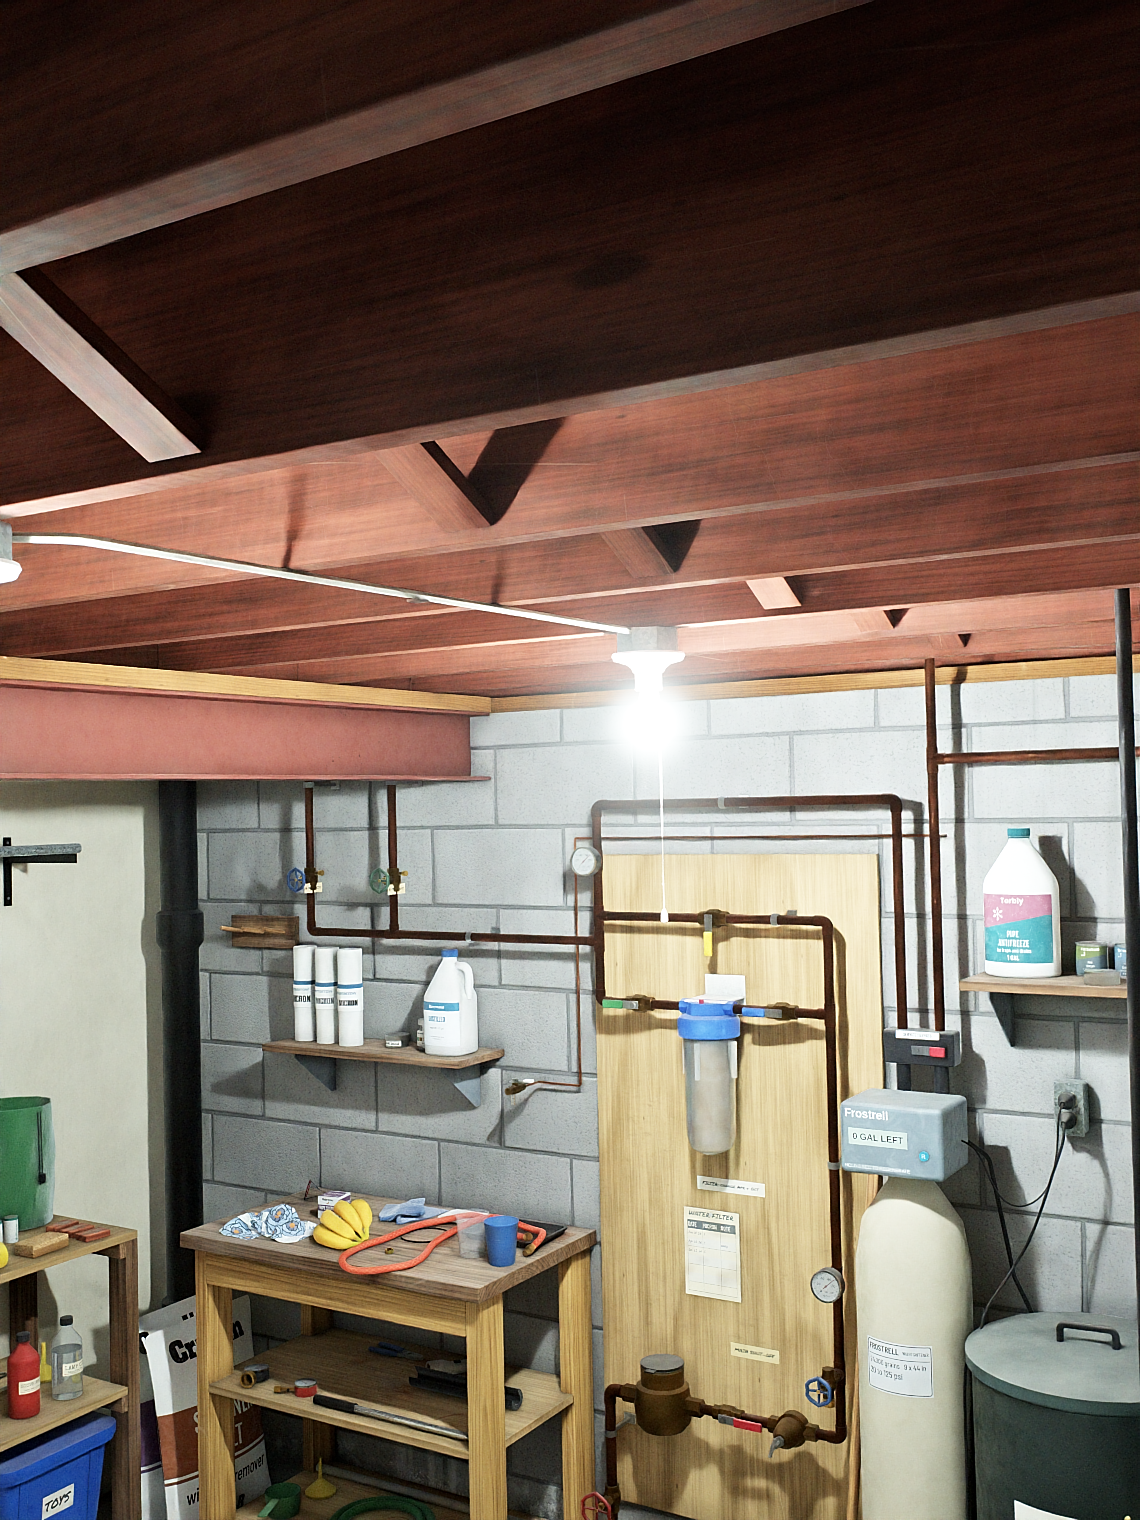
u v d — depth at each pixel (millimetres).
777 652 3130
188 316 1206
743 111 947
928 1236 2907
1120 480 1603
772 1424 3244
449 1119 3864
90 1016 4125
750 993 3398
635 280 988
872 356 931
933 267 881
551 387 1022
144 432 1184
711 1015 3302
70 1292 4037
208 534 1754
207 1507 3656
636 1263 3547
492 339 1048
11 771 2645
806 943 3328
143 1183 4266
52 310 1071
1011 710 3113
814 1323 3308
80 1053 4092
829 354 924
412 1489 3816
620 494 1460
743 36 537
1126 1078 2984
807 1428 3205
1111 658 3036
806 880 3329
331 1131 4073
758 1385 3378
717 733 3469
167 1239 4161
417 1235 3605
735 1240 3407
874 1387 2939
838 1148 3188
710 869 3455
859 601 2183
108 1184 4159
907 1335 2895
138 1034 4269
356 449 1142
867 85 904
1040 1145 3072
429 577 2090
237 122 622
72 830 4094
